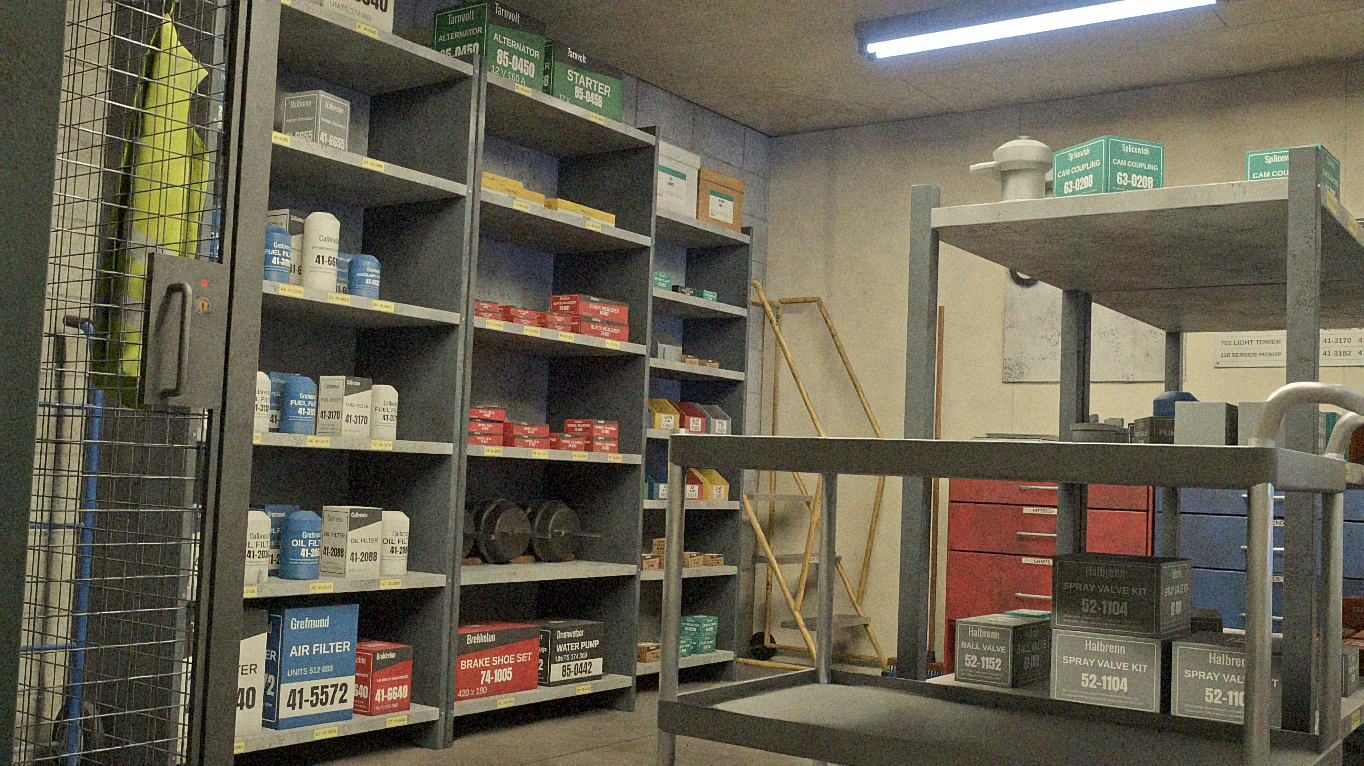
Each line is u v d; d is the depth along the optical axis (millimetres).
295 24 3503
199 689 2049
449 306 3883
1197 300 2762
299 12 3407
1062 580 1989
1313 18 4324
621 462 4477
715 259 5474
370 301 3581
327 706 3497
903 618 2079
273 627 3417
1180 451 1373
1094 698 1948
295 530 3459
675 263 5501
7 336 684
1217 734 1741
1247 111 4916
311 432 3475
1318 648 2050
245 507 2112
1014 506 4786
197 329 2048
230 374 2090
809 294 5958
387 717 3625
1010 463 1479
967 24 4365
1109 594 1950
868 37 4537
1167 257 2276
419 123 4019
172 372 2012
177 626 3096
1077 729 1766
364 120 4140
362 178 3698
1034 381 5302
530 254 4770
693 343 5506
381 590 3959
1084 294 2709
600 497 4659
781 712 1802
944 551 5485
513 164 4698
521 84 4076
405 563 3744
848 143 5901
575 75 4343
